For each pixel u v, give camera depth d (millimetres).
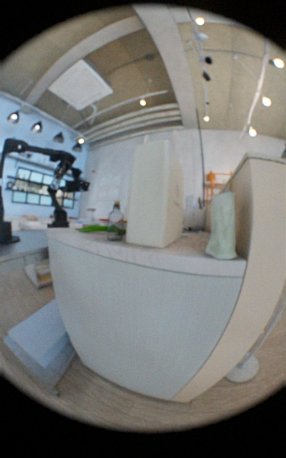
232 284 165
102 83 1238
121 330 240
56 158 500
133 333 228
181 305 194
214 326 166
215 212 199
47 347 272
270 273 138
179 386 160
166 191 259
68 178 3325
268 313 125
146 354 213
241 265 162
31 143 1920
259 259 150
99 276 262
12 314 449
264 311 131
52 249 347
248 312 145
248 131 2452
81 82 1097
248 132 2472
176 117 2327
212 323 169
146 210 275
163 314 205
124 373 241
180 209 399
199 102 2008
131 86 1714
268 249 145
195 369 159
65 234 315
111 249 250
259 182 153
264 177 149
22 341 204
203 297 181
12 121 944
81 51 496
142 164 284
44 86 923
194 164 2588
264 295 137
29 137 1803
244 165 182
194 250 245
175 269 202
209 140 2948
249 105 1538
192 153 2614
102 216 3471
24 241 367
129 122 2572
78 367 316
